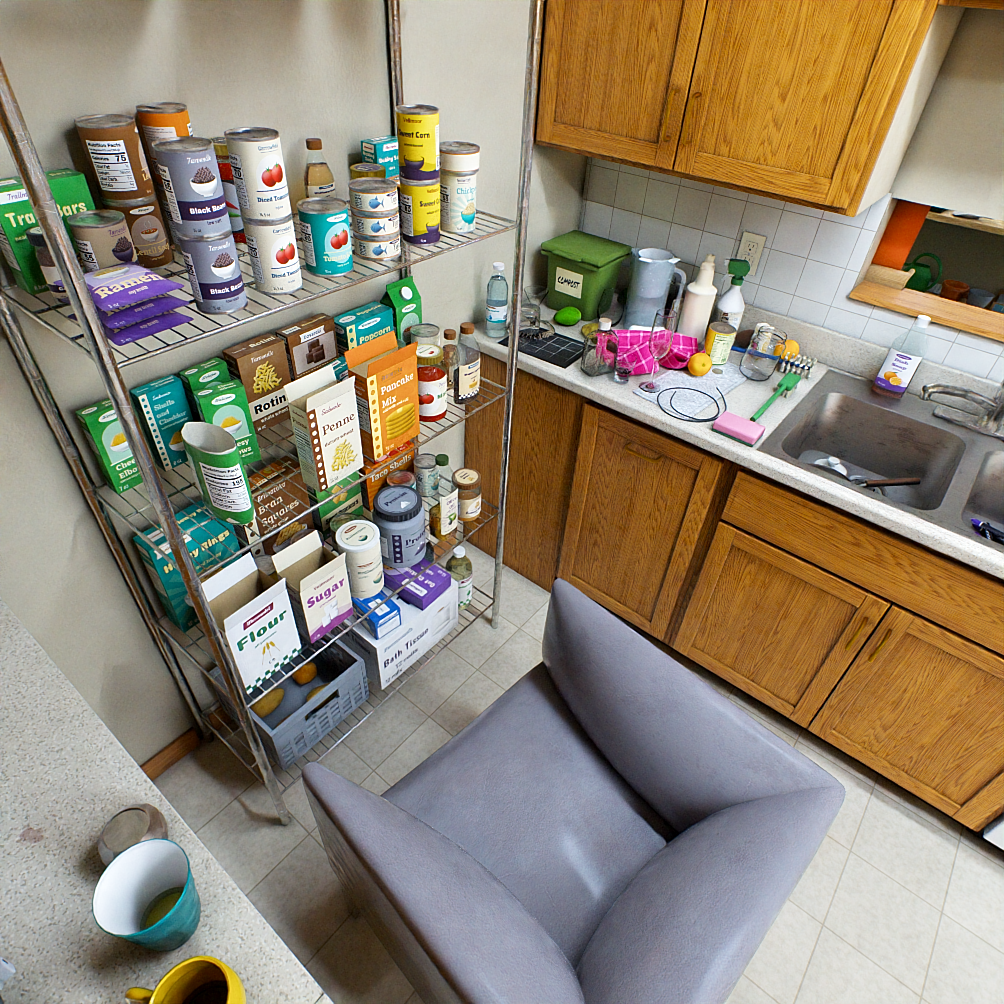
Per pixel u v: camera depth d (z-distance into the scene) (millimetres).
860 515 1437
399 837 1036
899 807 1834
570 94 1709
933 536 1357
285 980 719
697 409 1684
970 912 1635
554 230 2133
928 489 1736
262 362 1361
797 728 2011
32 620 1312
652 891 1048
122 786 873
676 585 1927
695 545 1820
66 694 974
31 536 1234
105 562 1383
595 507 1998
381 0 1303
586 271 1962
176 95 1092
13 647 1033
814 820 1072
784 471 1505
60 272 740
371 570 1562
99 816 842
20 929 743
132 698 1612
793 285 1880
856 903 1639
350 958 1498
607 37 1581
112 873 694
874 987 1504
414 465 1875
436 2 1403
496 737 1421
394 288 1591
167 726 1753
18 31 904
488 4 1514
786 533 1596
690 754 1214
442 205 1266
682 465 1709
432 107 1130
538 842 1238
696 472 1691
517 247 1392
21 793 860
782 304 1926
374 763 1859
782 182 1485
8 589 1245
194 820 1715
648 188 2014
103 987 706
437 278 1796
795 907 1625
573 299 2050
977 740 1549
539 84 1768
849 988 1500
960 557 1342
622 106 1638
